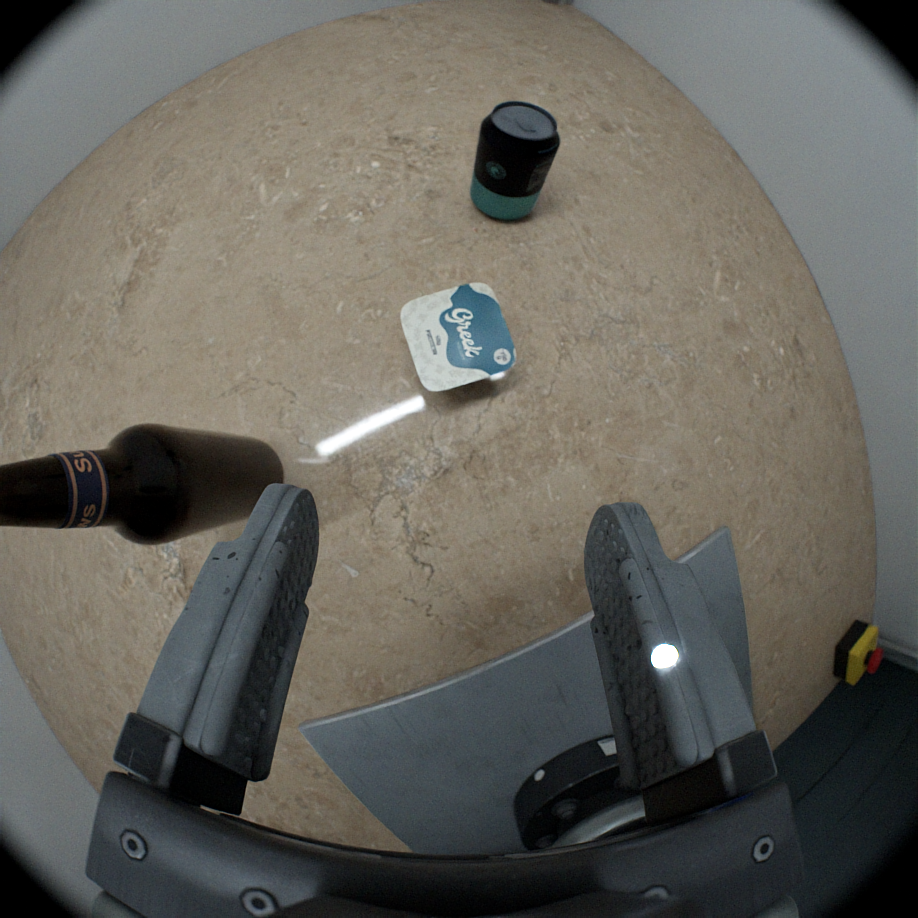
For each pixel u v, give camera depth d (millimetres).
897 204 127
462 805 275
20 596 252
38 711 241
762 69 167
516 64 296
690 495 300
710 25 167
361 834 279
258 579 68
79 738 253
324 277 283
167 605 272
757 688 308
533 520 292
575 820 221
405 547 286
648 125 305
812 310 316
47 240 256
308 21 265
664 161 305
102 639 264
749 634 306
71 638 260
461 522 288
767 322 309
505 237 292
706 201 307
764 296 310
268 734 59
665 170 304
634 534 86
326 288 283
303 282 282
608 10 268
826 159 187
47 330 260
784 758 604
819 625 315
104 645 264
